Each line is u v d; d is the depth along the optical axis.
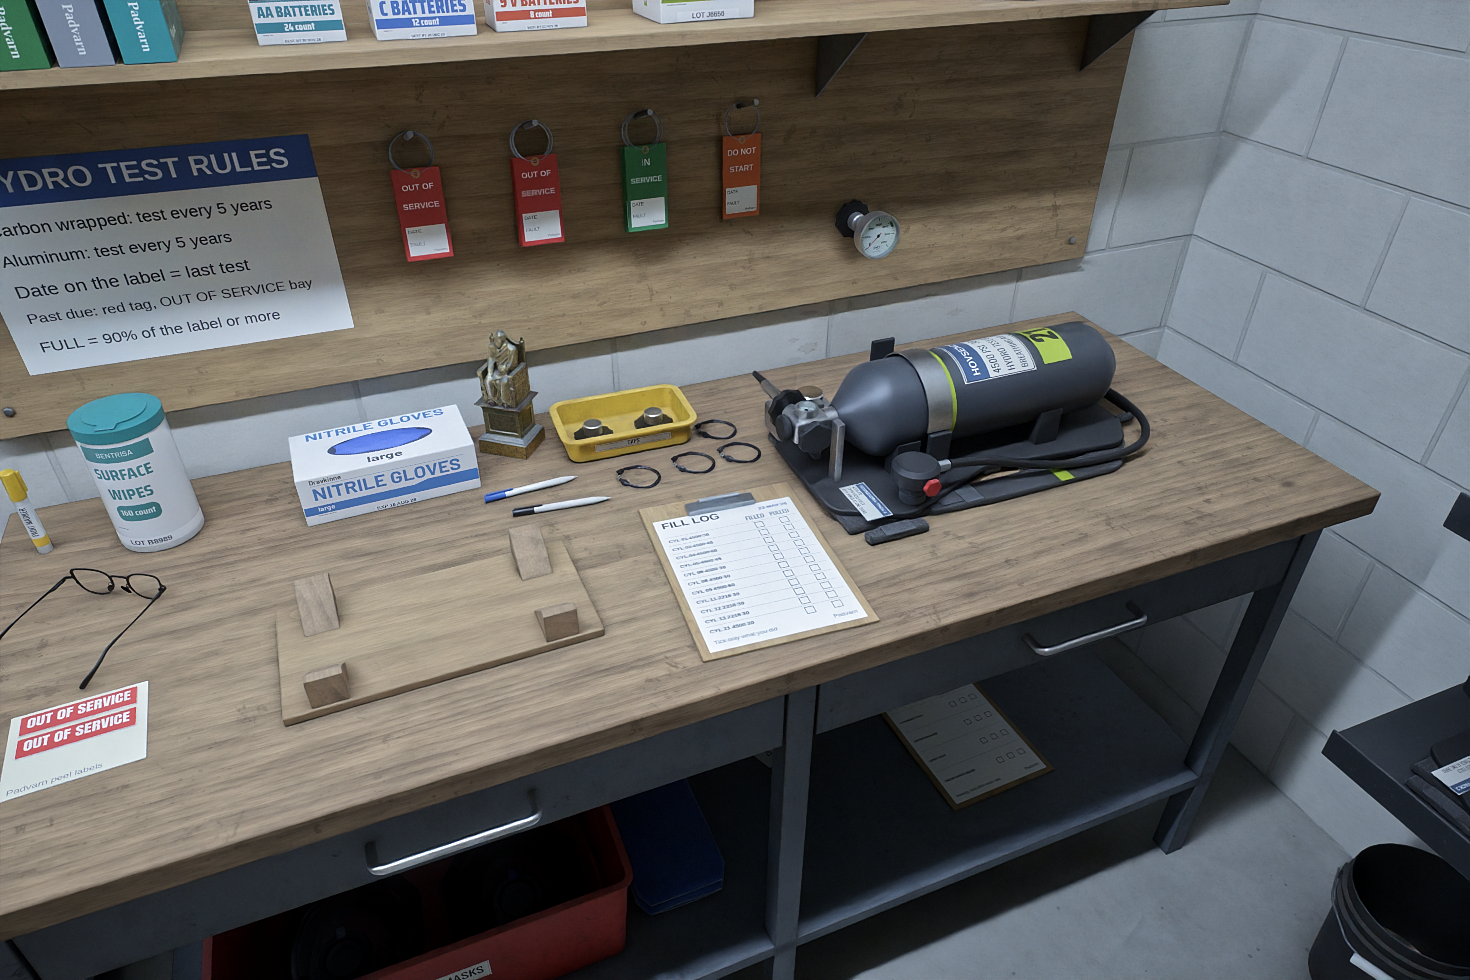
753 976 1.738
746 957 1.519
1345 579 1.822
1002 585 1.248
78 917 0.908
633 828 1.653
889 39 1.477
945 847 1.683
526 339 1.508
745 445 1.522
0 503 1.357
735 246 1.563
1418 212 1.560
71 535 1.321
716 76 1.404
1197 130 1.835
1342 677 1.875
